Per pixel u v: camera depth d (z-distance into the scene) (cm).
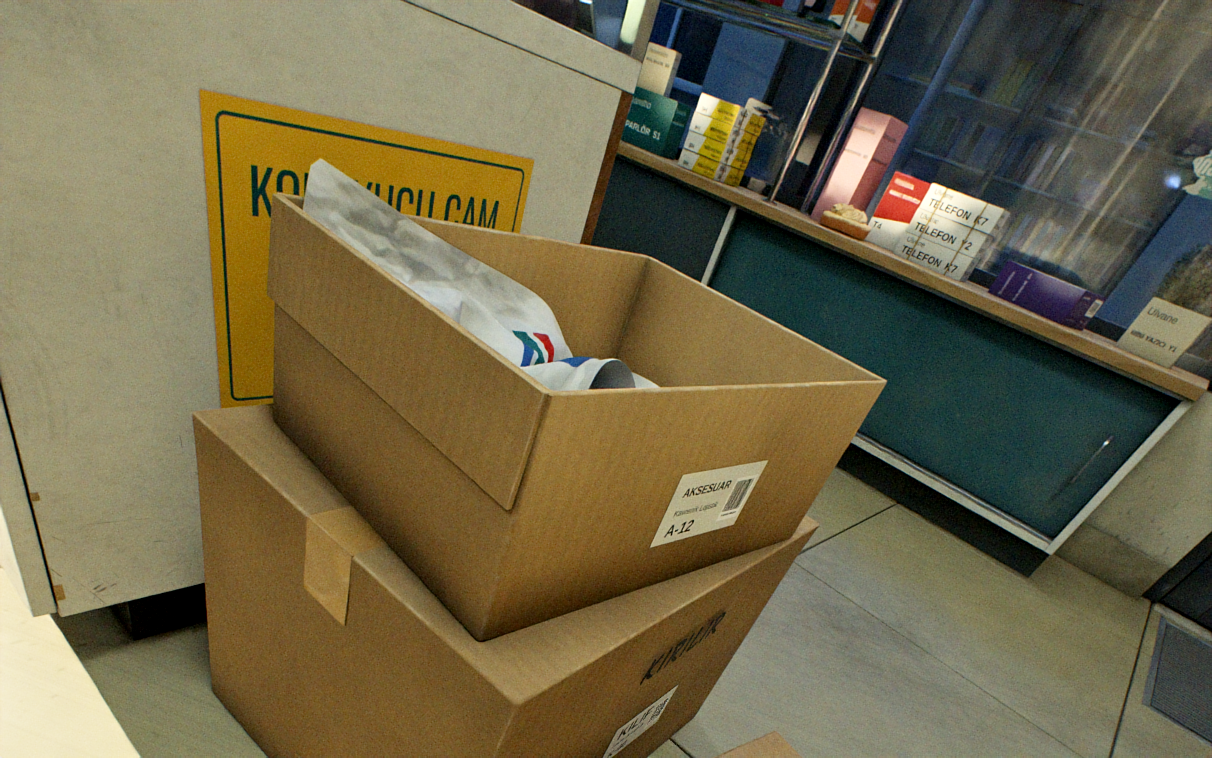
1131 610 159.4
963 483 156.6
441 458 35.3
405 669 41.2
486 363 30.3
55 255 42.1
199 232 46.7
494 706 36.4
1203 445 149.5
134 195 42.9
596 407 30.8
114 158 41.1
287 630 49.8
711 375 61.7
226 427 47.0
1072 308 139.7
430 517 37.7
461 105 53.8
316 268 38.6
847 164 164.6
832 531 142.4
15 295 42.0
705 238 177.5
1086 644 136.6
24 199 39.5
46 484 50.1
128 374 49.3
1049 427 142.5
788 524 57.7
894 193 163.5
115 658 65.7
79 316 45.0
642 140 192.8
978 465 153.4
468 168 57.5
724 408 38.2
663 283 62.6
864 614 118.2
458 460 33.4
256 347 54.5
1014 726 104.7
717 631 61.0
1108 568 167.3
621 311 65.4
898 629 117.8
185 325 49.9
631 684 50.0
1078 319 143.6
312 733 53.6
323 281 38.4
